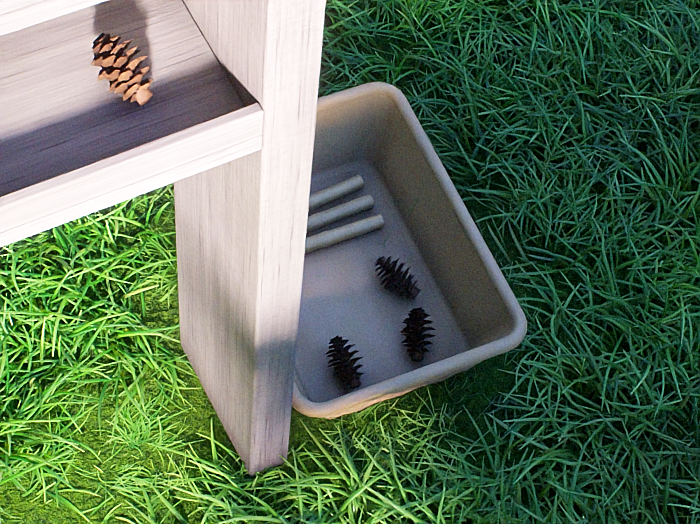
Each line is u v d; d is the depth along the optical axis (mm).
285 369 1564
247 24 1147
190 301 1680
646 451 1728
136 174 1175
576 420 1801
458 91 2007
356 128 1920
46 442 1733
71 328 1774
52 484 1718
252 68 1176
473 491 1725
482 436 1746
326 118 1891
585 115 2012
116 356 1779
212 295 1576
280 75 1161
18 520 1700
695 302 1884
